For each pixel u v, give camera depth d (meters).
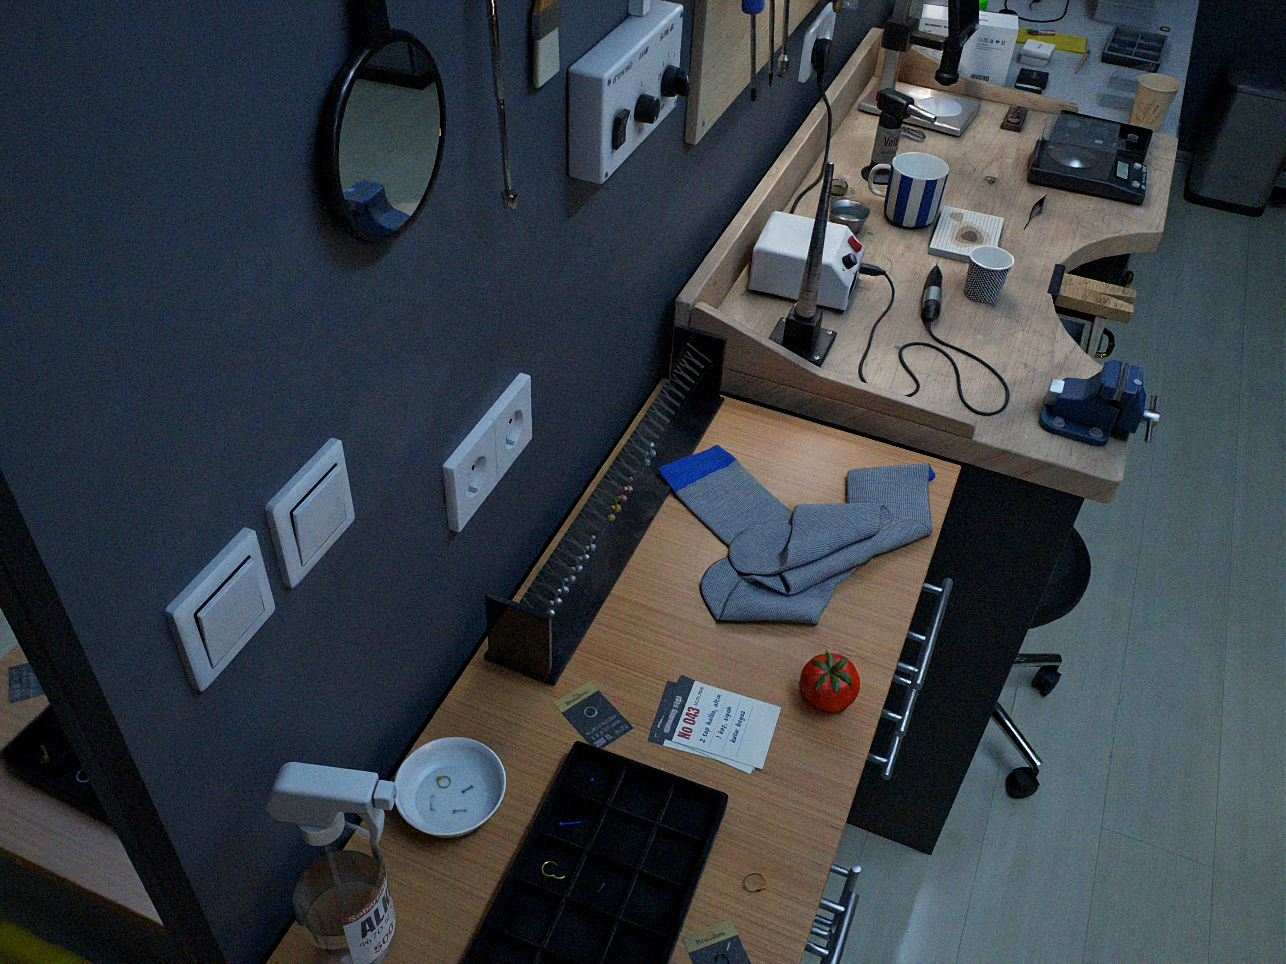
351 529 0.890
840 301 1.578
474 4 0.825
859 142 1.978
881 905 1.937
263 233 0.679
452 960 0.932
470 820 1.019
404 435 0.925
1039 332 1.584
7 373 0.534
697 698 1.131
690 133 1.357
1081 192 1.882
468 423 1.034
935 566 1.581
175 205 0.604
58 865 0.659
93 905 0.702
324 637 0.902
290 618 0.844
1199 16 3.693
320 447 0.811
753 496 1.341
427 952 0.936
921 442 1.443
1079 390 1.418
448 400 0.982
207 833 0.826
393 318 0.852
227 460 0.714
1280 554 2.592
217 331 0.667
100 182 0.552
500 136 0.881
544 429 1.221
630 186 1.243
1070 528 1.450
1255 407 2.984
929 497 1.360
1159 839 2.051
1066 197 1.867
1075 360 1.540
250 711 0.830
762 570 1.232
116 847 0.706
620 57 1.021
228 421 0.703
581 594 1.215
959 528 1.522
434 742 1.053
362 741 1.027
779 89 1.722
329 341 0.781
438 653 1.133
